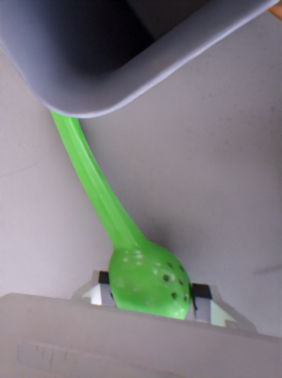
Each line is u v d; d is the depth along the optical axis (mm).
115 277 256
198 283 256
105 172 301
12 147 352
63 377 191
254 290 260
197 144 257
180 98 257
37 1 179
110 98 145
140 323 216
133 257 255
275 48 224
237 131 243
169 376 189
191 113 255
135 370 193
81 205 322
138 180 287
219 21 120
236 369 187
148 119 272
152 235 291
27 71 162
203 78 247
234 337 203
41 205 348
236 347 198
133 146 283
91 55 187
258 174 242
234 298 269
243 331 207
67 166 321
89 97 153
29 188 352
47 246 355
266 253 251
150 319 218
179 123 261
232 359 192
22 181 355
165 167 273
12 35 165
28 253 372
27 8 172
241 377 184
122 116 282
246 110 238
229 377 184
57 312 231
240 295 266
